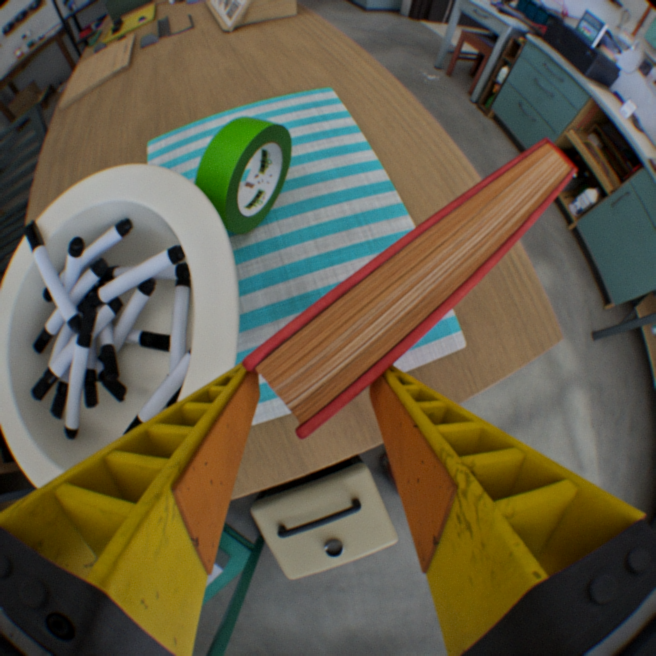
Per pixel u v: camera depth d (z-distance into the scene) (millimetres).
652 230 753
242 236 321
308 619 932
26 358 214
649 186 667
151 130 360
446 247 103
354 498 783
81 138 363
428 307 98
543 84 925
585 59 599
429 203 343
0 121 1141
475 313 318
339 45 417
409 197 343
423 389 81
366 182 340
